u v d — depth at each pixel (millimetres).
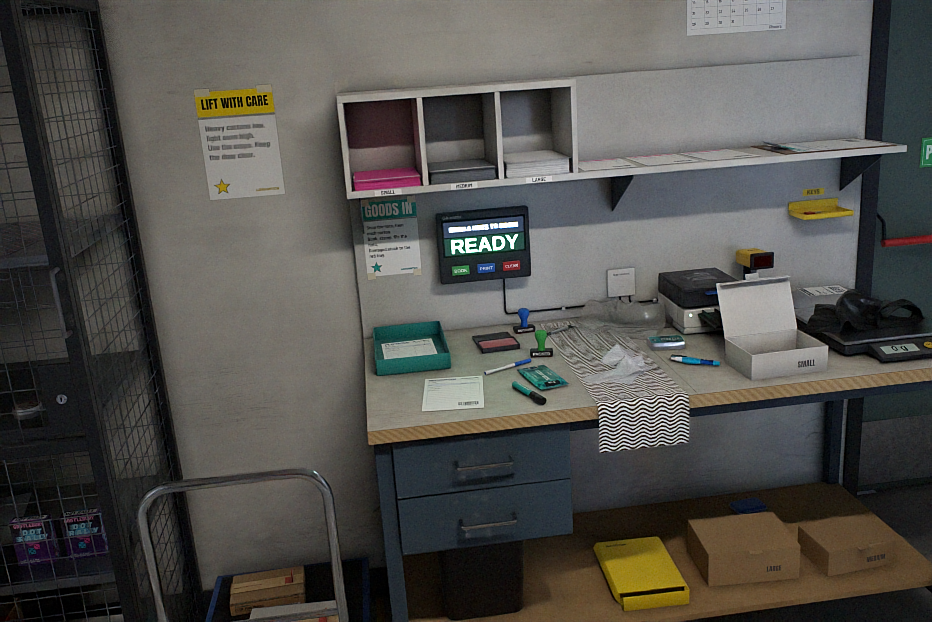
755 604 2292
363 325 2552
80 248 1996
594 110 2466
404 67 2387
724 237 2624
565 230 2552
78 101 2302
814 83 2528
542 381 2102
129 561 2028
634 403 1971
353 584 2605
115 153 2311
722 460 2863
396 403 2059
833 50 2530
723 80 2490
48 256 1784
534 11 2391
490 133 2309
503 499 2022
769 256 2477
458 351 2396
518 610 2322
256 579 2591
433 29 2369
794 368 2060
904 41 2780
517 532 2051
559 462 2014
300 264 2500
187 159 2379
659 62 2474
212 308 2502
